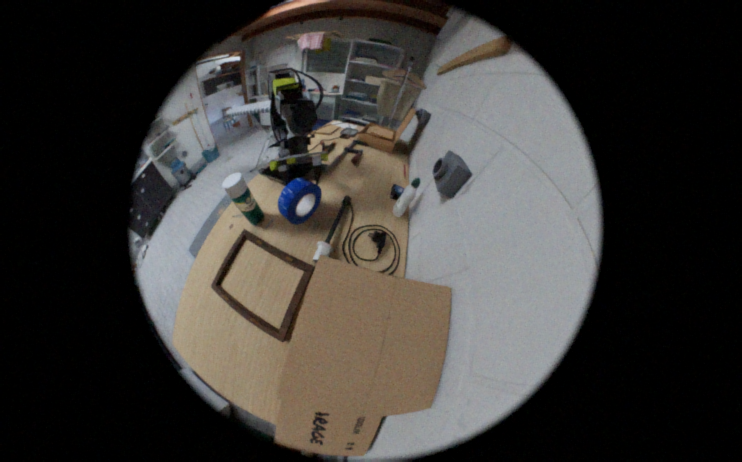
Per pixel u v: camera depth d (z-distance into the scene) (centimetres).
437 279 24.8
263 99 152.2
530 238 8.2
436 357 11.9
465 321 13.5
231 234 31.7
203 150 114.9
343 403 6.9
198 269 21.3
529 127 6.9
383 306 15.2
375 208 51.1
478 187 19.4
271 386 13.1
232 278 25.6
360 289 15.8
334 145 71.5
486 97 14.8
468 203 21.7
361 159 68.1
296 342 10.5
